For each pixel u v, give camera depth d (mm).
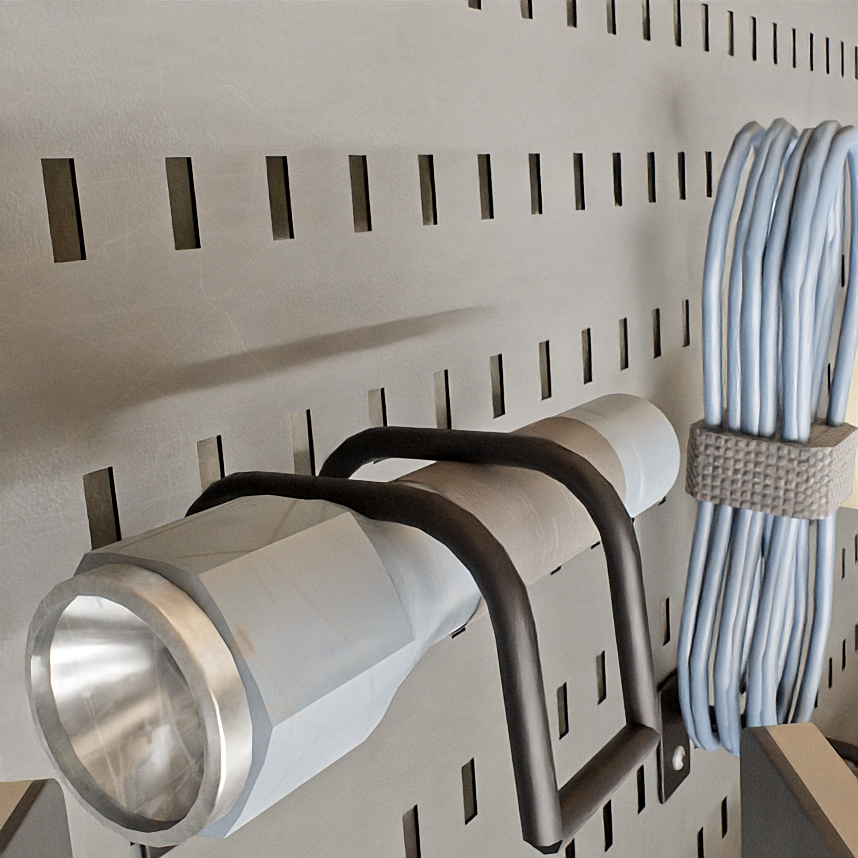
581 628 345
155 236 199
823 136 331
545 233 315
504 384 301
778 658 401
